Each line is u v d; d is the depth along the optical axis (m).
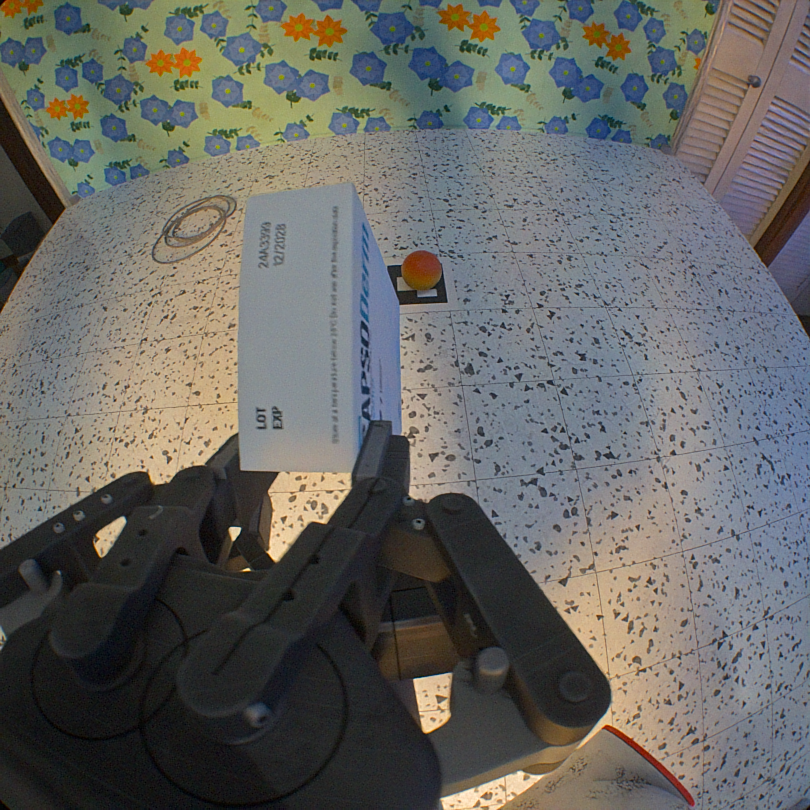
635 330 0.416
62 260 0.529
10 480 0.338
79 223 0.583
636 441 0.353
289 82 0.537
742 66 0.519
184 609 0.058
